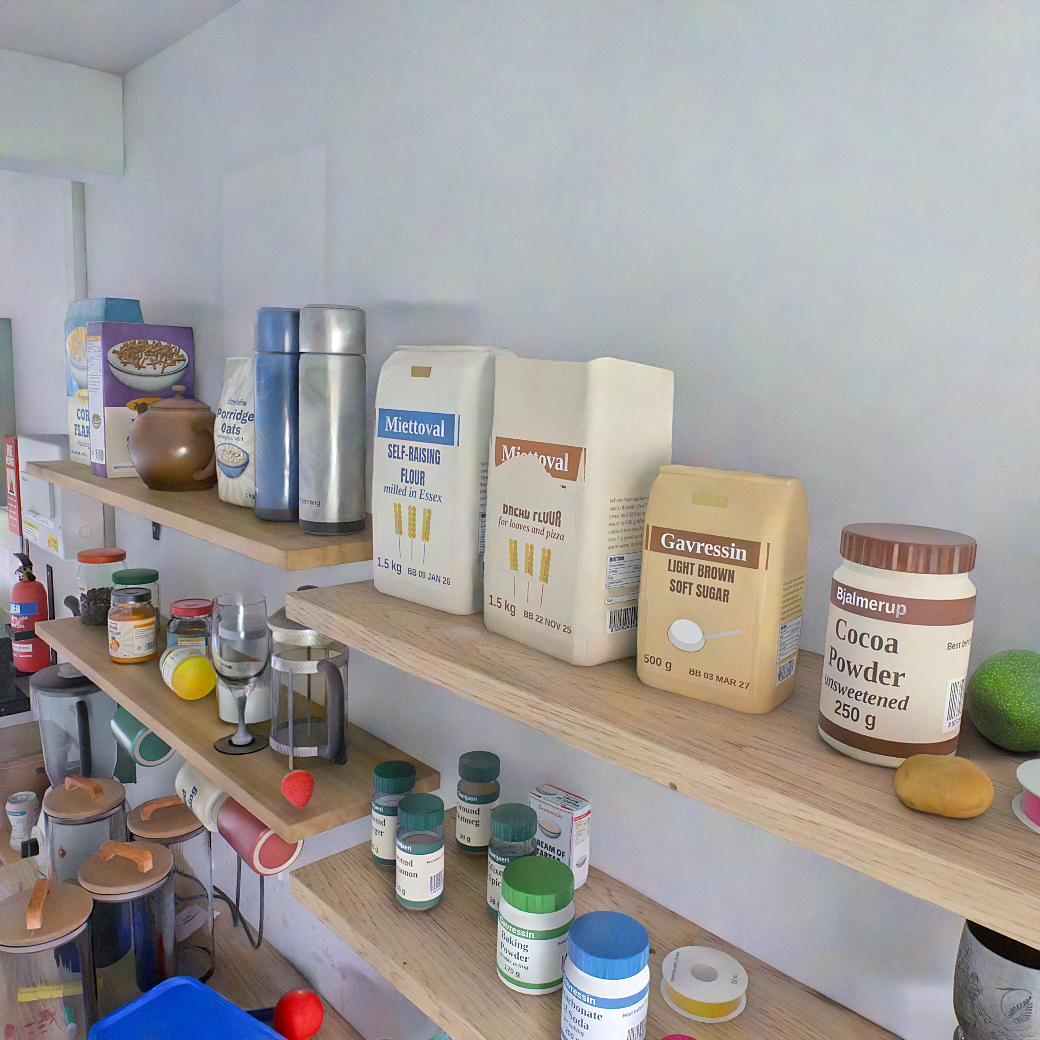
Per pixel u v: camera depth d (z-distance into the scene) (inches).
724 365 28.38
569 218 32.70
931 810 16.40
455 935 29.83
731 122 27.42
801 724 20.98
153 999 43.85
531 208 34.09
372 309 42.40
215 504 44.60
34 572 90.68
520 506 26.05
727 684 21.71
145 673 52.80
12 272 87.90
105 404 52.10
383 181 40.92
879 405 24.78
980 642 23.30
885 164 24.06
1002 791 17.72
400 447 30.32
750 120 26.94
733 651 21.50
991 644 23.10
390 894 32.05
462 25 36.09
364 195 42.12
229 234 52.61
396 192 40.27
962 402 23.13
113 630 53.87
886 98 23.87
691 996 26.18
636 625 25.51
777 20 25.99
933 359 23.59
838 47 24.71
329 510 36.97
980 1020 19.82
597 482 23.75
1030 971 19.03
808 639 27.01
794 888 28.06
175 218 58.09
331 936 50.68
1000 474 22.60
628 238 30.78
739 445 28.23
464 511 28.69
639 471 24.68
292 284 47.69
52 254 77.90
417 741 42.66
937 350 23.49
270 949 55.91
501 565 26.98
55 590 85.56
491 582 27.46
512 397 26.10
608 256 31.50
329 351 35.92
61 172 62.88
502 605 27.10
